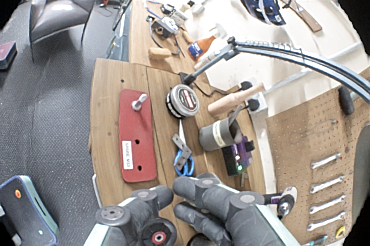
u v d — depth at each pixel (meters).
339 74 0.058
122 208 0.078
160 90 0.340
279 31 0.364
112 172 0.206
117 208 0.075
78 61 0.982
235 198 0.070
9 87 0.356
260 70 0.485
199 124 0.395
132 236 0.065
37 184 0.481
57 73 0.805
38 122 0.622
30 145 0.526
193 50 0.579
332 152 0.222
